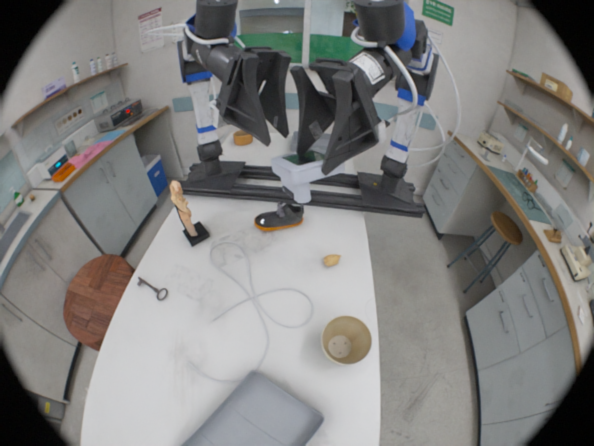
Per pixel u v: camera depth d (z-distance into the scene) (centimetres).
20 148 61.6
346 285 51.6
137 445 19.7
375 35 17.7
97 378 27.7
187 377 33.9
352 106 19.8
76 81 90.9
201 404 30.4
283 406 31.4
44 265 68.7
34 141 74.8
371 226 191.5
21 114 52.5
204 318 43.8
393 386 98.3
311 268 54.9
